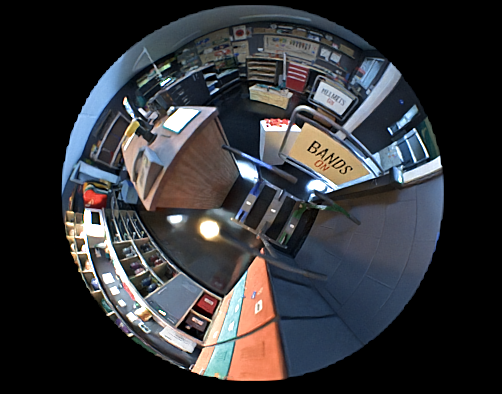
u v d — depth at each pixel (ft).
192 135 1.117
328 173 2.044
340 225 1.964
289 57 2.817
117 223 2.092
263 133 2.360
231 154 2.582
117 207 2.660
